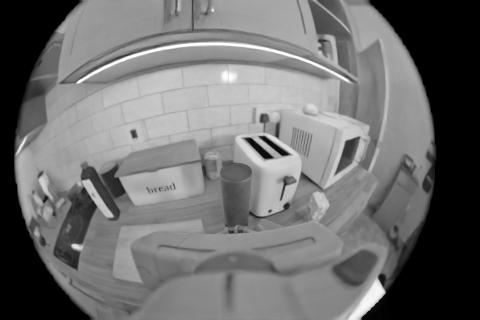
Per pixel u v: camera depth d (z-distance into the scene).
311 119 0.441
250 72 0.541
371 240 0.590
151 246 0.089
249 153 0.366
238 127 0.654
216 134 0.636
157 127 0.534
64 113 0.286
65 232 0.179
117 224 0.333
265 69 0.551
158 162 0.411
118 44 0.139
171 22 0.157
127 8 0.092
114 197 0.456
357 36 0.506
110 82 0.363
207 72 0.493
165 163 0.402
